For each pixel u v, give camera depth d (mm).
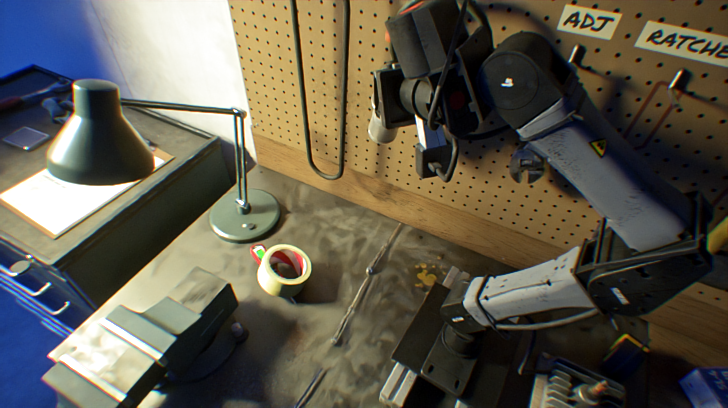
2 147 1014
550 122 356
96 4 1029
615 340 791
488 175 742
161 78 1105
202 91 1059
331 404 685
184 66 1027
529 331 795
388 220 983
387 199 948
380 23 647
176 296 691
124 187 929
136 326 607
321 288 841
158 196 953
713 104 510
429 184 825
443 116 412
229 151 1183
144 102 617
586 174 371
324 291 837
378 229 961
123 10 996
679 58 495
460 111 414
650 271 378
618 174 356
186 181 1020
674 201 366
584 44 533
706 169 563
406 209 940
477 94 386
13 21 1271
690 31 473
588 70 551
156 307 670
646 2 475
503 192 751
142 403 672
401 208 946
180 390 689
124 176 558
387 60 684
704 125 529
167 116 1116
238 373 713
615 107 565
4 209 874
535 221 761
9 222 850
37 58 1355
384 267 886
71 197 900
